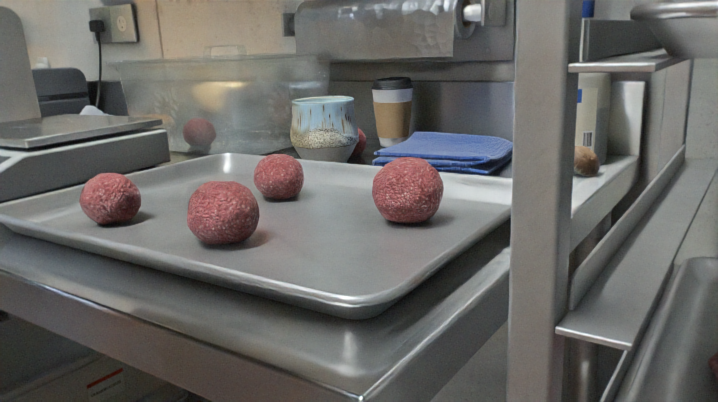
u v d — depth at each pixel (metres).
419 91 0.988
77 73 1.464
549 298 0.304
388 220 0.568
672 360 0.512
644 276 0.367
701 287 0.661
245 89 1.210
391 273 0.438
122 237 0.550
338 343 0.341
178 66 1.343
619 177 0.725
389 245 0.499
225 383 0.345
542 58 0.277
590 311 0.323
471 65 0.952
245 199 0.504
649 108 0.822
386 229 0.542
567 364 0.980
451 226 0.542
